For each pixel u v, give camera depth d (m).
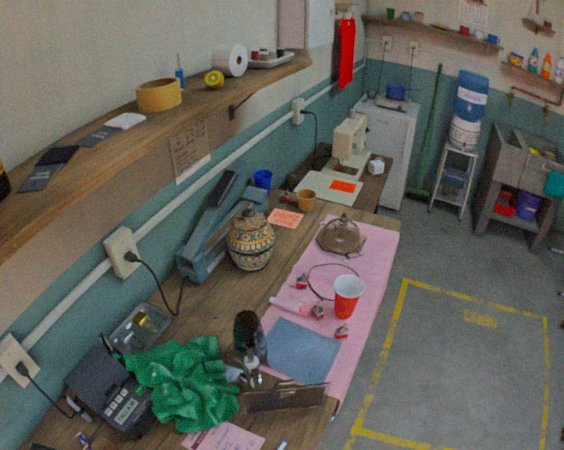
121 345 0.796
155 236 0.923
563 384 1.324
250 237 0.946
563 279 2.043
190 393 0.656
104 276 0.765
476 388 1.474
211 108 0.626
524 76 2.015
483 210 2.384
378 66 2.616
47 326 0.592
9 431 0.466
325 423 0.650
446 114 2.573
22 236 0.324
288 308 0.905
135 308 0.880
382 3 2.260
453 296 2.034
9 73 0.388
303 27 1.159
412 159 2.960
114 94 0.647
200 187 1.067
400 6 2.210
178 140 0.899
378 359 1.708
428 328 1.848
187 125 0.577
